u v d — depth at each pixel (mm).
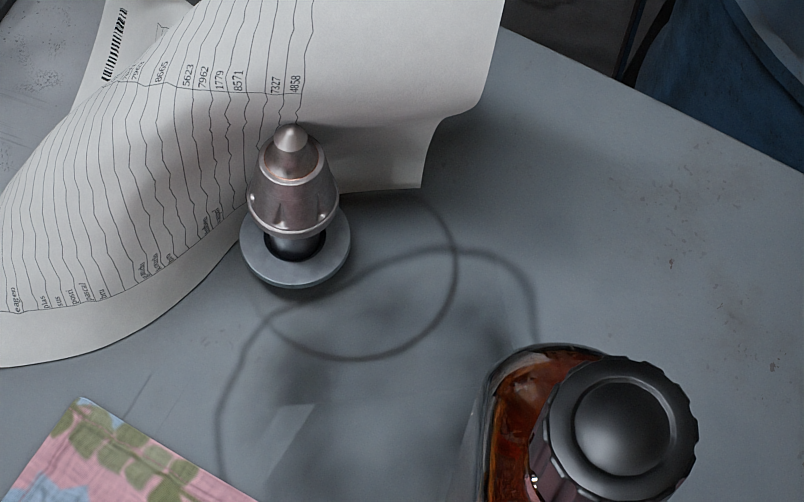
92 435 434
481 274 480
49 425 436
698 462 443
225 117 389
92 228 413
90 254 421
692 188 507
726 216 501
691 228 497
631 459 215
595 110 525
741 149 519
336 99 382
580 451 216
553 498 224
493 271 481
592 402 221
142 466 429
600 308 475
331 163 471
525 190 501
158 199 416
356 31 362
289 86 376
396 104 386
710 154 517
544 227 493
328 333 462
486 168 506
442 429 445
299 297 470
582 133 518
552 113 523
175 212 429
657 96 839
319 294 471
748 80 685
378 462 437
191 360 454
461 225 491
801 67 639
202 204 438
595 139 517
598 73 536
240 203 459
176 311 464
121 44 518
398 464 437
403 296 473
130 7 512
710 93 735
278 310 467
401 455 439
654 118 525
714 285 483
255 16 368
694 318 475
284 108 387
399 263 480
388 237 486
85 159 399
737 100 705
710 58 723
